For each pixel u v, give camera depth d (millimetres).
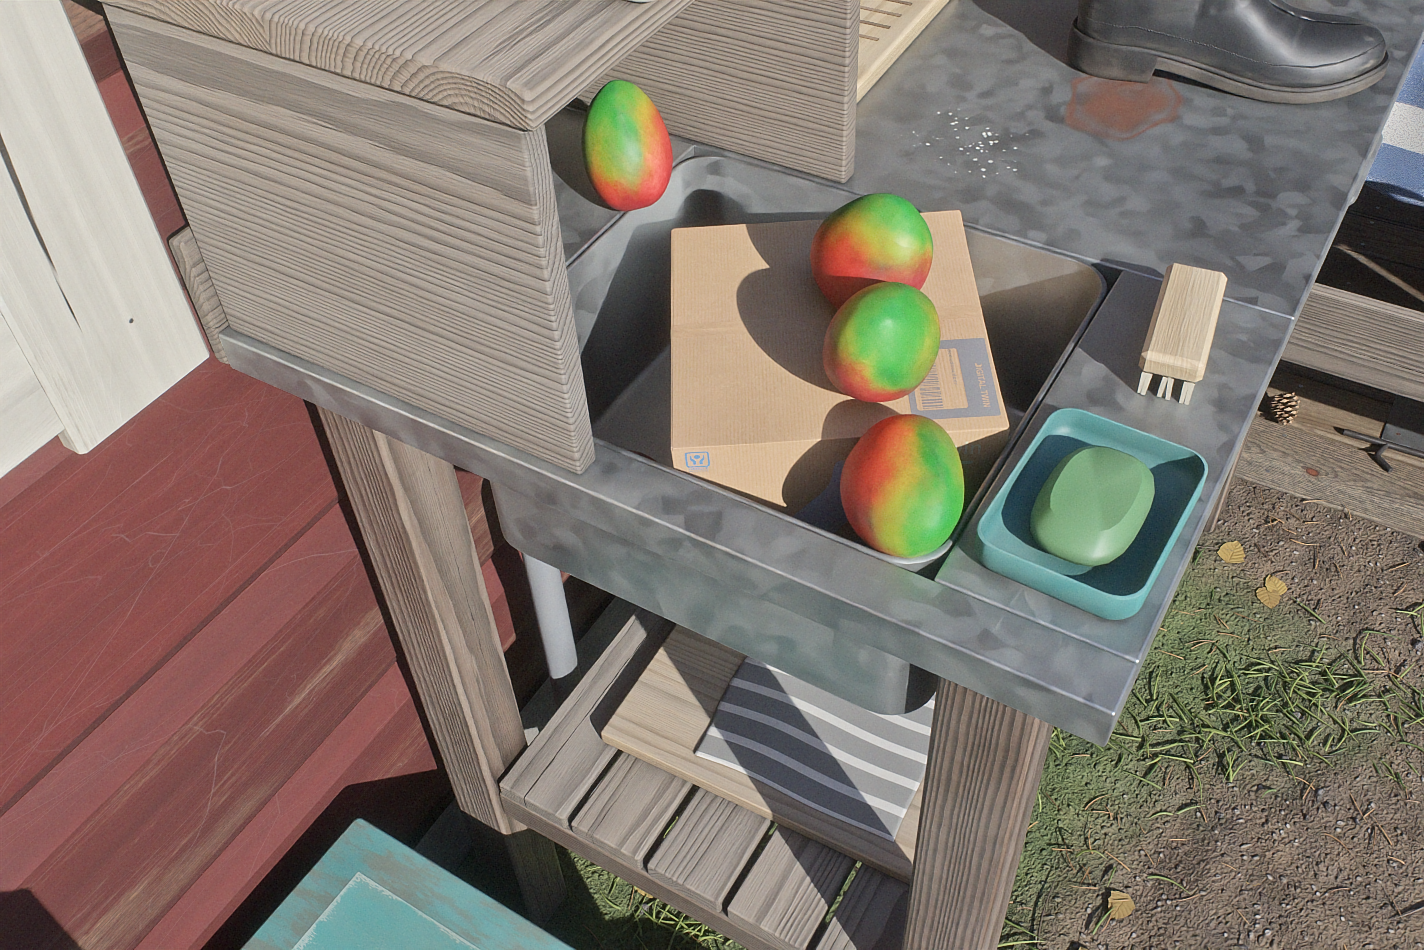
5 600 849
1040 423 780
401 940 1129
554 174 988
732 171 1000
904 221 764
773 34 908
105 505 894
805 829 1181
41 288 771
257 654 1090
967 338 814
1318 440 1968
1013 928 1465
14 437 794
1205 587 1781
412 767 1375
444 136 631
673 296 858
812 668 823
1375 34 1000
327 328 806
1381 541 1829
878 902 1146
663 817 1212
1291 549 1824
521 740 1269
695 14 932
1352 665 1687
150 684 1023
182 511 958
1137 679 1685
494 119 598
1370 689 1661
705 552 734
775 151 974
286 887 1248
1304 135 982
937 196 947
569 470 767
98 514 891
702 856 1183
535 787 1239
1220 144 979
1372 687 1658
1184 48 1017
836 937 1125
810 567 710
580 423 741
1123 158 971
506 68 588
